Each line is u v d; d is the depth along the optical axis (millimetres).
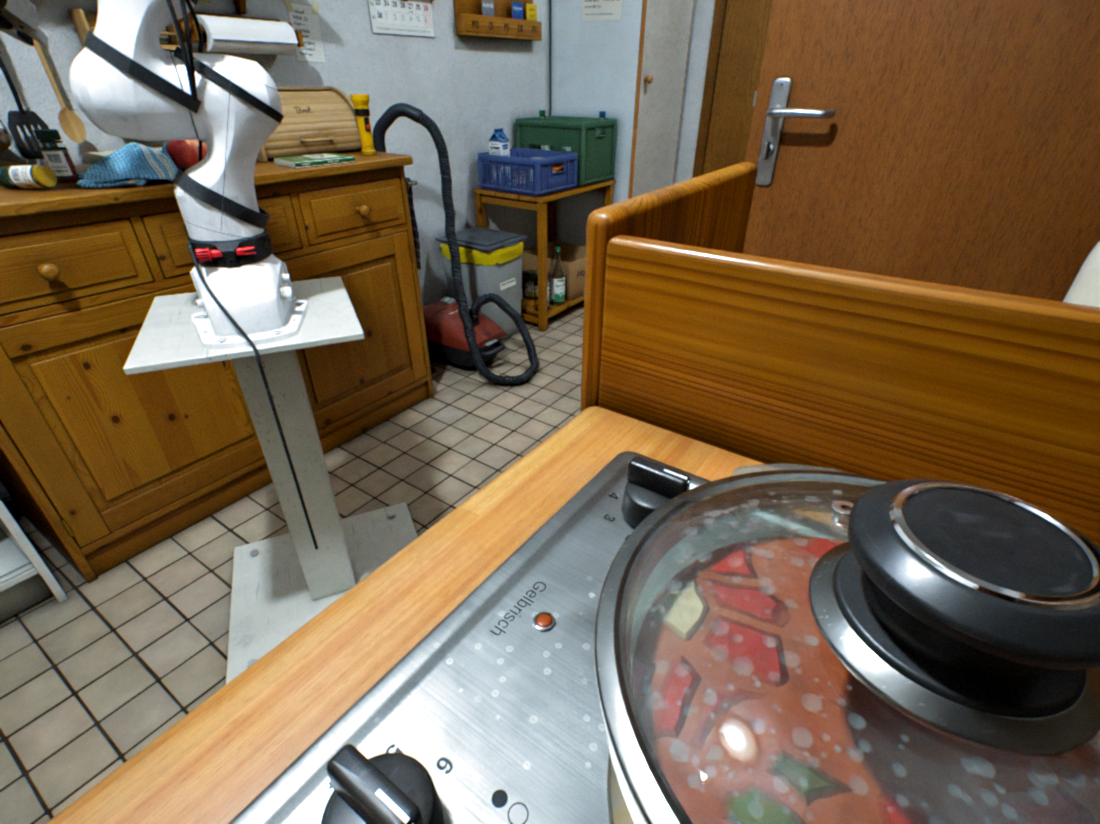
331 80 1946
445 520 322
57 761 1042
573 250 3113
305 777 198
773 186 1354
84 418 1278
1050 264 1116
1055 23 987
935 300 284
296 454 1128
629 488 310
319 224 1580
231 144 845
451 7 2248
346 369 1815
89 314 1225
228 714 224
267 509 1626
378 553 1458
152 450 1414
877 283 297
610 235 376
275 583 1374
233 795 200
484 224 2704
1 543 1348
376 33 2027
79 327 1218
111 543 1416
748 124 2884
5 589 1250
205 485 1552
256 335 906
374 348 1881
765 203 1381
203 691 1151
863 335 310
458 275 2138
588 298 405
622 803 190
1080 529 291
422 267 2532
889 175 1209
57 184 1227
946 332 287
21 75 1359
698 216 483
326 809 176
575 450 379
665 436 394
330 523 1241
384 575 285
